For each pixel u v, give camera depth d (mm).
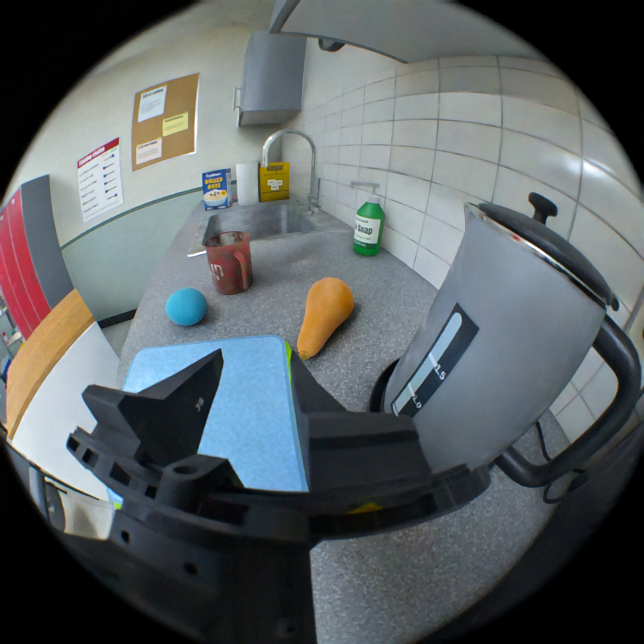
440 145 296
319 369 274
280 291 399
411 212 447
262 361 271
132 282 1447
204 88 726
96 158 606
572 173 89
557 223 153
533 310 68
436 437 131
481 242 92
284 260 495
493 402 94
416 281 457
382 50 176
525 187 182
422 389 140
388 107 356
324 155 745
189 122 884
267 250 538
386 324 344
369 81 349
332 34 132
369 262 508
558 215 146
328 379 263
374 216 463
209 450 177
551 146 97
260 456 181
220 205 956
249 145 1222
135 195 1045
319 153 779
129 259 1321
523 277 69
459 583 56
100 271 1204
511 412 87
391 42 135
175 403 75
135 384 217
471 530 108
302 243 578
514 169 185
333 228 686
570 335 55
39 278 538
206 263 484
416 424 147
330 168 734
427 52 136
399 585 76
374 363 284
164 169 1049
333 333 324
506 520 101
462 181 292
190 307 285
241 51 563
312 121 741
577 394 148
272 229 1041
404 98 298
